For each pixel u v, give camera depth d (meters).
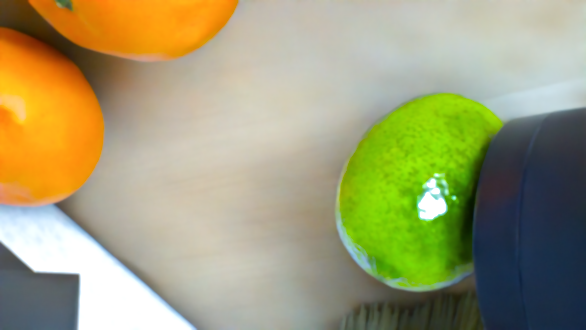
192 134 0.472
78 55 0.459
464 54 0.395
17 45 0.439
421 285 0.384
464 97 0.396
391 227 0.373
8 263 0.135
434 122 0.382
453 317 0.506
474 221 0.355
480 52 0.392
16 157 0.434
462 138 0.380
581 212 0.338
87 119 0.447
